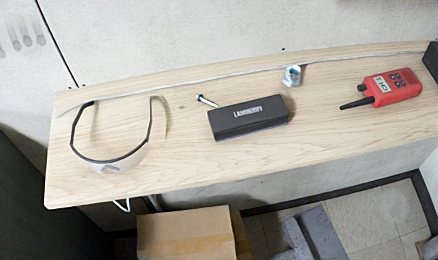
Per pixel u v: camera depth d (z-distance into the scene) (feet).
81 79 1.970
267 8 1.787
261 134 1.775
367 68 2.016
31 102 2.030
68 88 2.007
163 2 1.638
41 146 2.457
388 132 1.750
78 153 1.599
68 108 1.891
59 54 1.767
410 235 4.383
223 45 1.971
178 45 1.907
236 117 1.720
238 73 1.996
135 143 1.774
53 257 2.607
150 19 1.712
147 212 3.948
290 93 1.919
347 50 2.107
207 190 3.696
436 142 3.943
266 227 4.624
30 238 2.292
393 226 4.491
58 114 1.891
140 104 1.917
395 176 4.647
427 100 1.865
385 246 4.338
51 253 2.591
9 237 1.981
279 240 4.511
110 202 3.537
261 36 1.960
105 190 1.630
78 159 1.733
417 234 4.377
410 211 4.592
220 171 1.667
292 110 1.853
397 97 1.785
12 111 2.054
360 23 1.978
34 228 2.403
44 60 1.772
